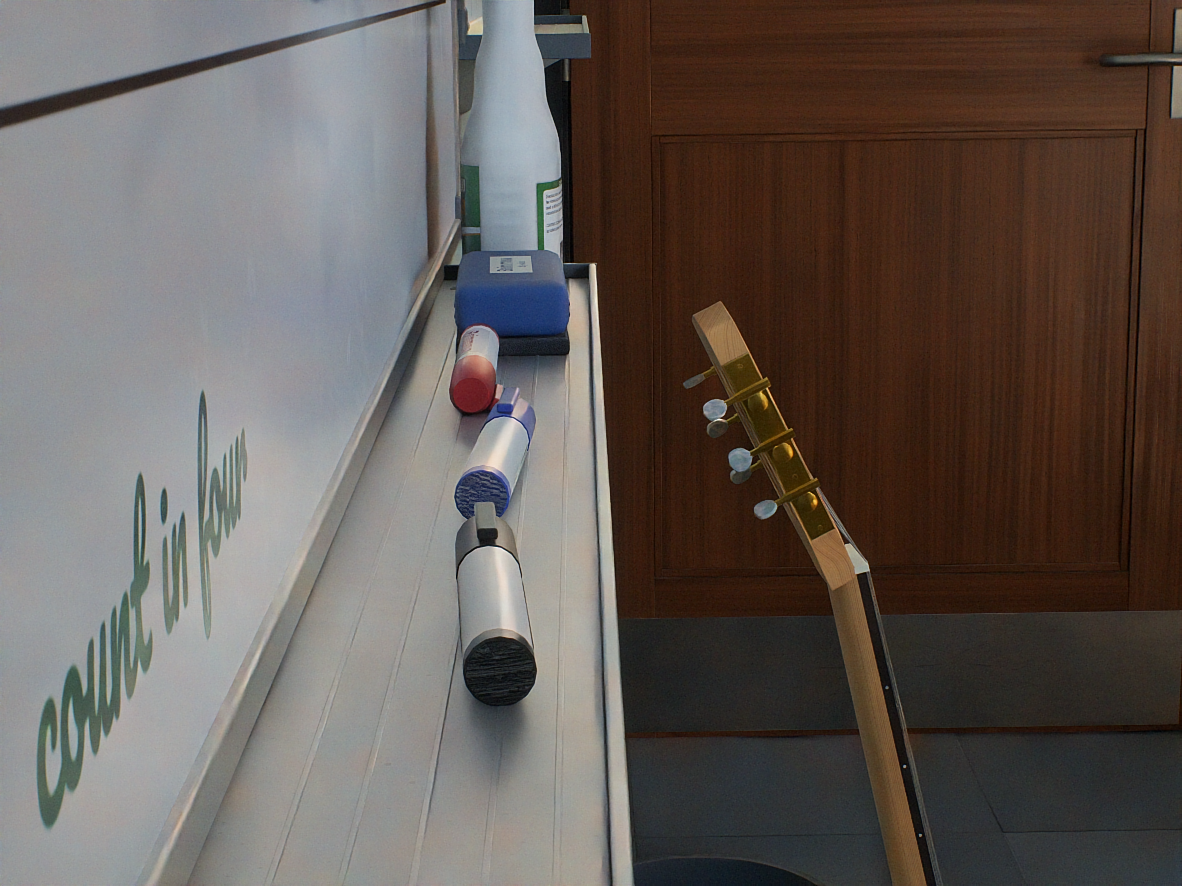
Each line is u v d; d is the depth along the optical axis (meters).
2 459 0.311
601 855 0.444
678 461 3.303
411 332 1.013
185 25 0.461
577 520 0.712
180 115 0.454
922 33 3.164
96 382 0.372
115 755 0.383
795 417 3.291
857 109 3.186
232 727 0.486
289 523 0.613
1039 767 3.264
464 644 0.544
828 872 2.897
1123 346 3.273
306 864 0.441
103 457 0.377
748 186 3.219
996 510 3.323
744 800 3.149
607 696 0.516
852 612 1.391
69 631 0.350
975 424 3.296
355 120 0.809
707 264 3.242
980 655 3.356
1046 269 3.248
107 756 0.376
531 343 1.012
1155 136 3.197
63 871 0.344
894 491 3.316
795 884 2.145
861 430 3.296
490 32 1.156
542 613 0.611
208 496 0.481
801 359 3.273
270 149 0.585
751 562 3.337
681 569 3.334
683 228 3.231
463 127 1.840
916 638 3.350
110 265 0.384
